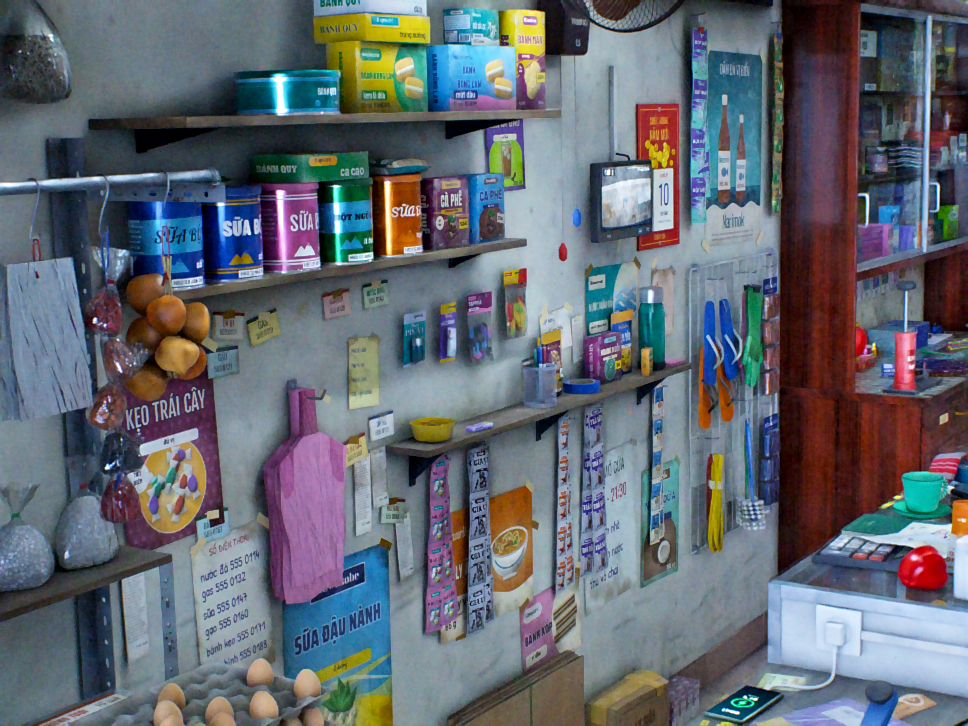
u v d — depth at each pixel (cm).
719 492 475.0
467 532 371.8
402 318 344.5
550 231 395.6
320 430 322.9
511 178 377.7
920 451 506.5
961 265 642.6
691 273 466.3
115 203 271.1
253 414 305.0
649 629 458.4
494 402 378.7
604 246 419.9
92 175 266.2
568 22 377.9
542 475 400.3
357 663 338.7
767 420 511.2
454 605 368.2
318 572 317.3
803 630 291.3
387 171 317.7
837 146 506.1
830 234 511.5
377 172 319.4
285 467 306.8
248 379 303.1
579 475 416.7
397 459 346.4
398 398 345.2
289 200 292.0
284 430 313.2
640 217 419.8
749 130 494.5
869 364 560.9
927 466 507.8
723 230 483.1
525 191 384.2
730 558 504.7
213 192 243.9
